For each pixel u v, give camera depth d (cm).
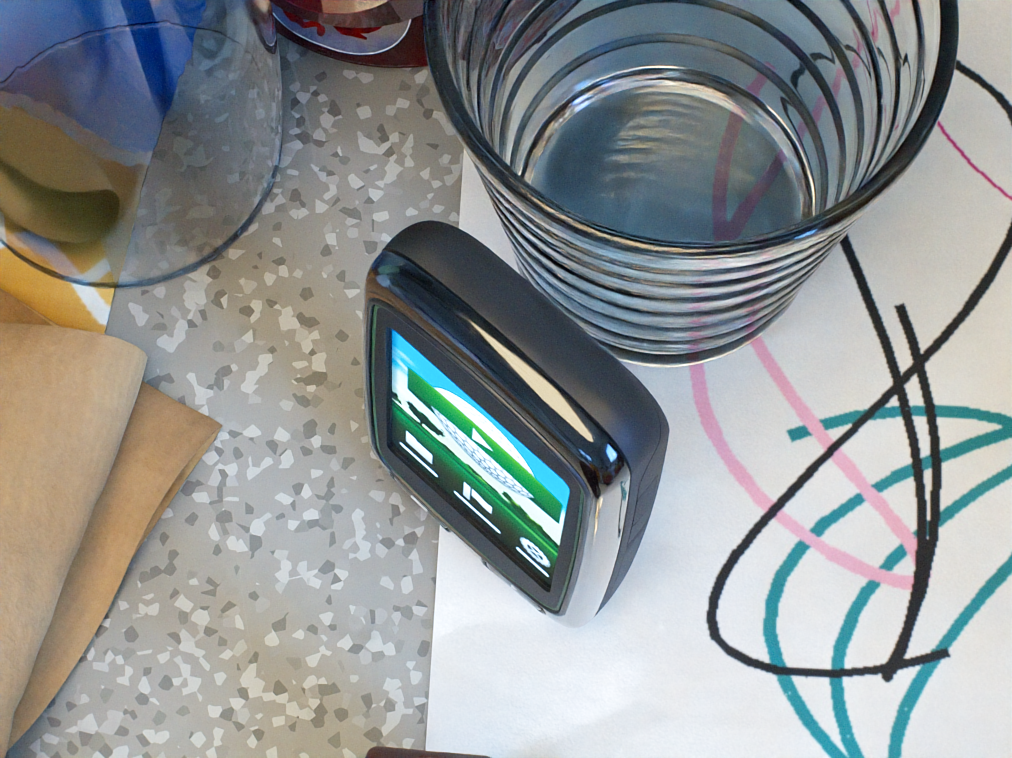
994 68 50.6
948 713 46.3
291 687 46.5
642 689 46.5
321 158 50.0
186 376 48.5
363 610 47.0
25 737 46.2
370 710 46.4
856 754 46.1
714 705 46.4
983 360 48.6
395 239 39.6
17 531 44.9
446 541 47.4
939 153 50.0
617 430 38.4
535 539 43.5
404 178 49.8
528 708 46.4
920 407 48.3
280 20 50.4
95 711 46.4
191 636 46.9
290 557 47.3
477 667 46.6
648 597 47.1
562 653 46.7
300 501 47.7
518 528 43.8
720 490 47.7
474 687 46.5
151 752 46.2
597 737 46.2
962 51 50.7
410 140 50.1
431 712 46.4
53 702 46.5
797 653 46.7
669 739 46.2
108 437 46.2
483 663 46.7
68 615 46.8
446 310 38.8
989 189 49.7
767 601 47.0
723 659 46.7
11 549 44.7
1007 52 50.7
